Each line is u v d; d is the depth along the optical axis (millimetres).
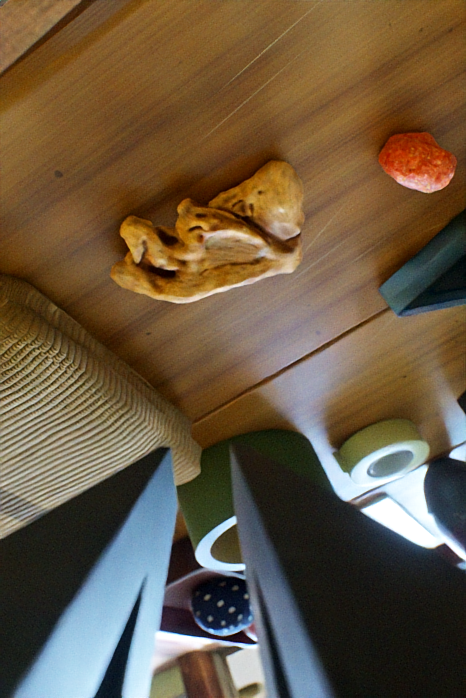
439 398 421
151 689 3130
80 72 200
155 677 3150
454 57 233
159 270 255
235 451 80
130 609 66
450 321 358
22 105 202
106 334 289
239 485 76
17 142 211
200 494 375
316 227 276
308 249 285
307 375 359
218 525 357
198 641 2927
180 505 404
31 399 249
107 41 195
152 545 72
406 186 273
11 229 235
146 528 69
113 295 273
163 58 203
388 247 298
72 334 265
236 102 222
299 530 57
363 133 246
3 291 241
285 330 323
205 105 220
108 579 55
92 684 51
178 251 241
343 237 285
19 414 254
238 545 419
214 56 208
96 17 197
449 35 226
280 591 51
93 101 208
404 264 311
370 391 390
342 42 216
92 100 207
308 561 51
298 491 66
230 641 601
